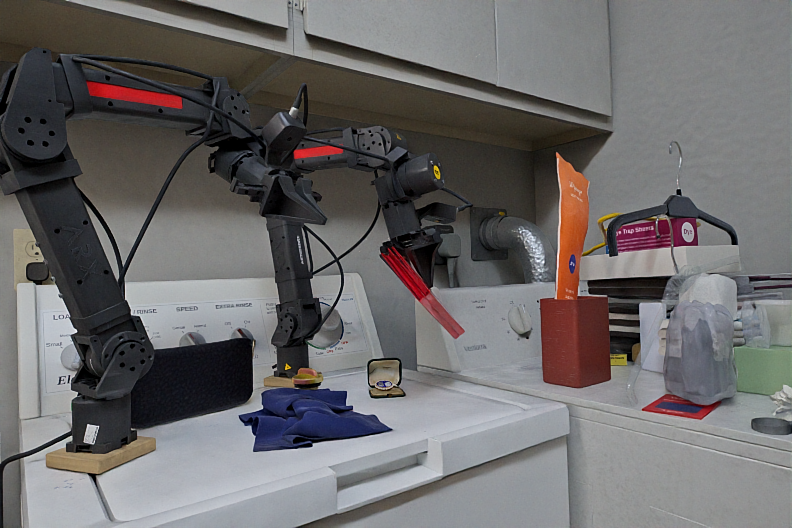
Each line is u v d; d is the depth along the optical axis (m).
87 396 0.604
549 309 0.922
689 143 1.432
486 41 1.254
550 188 1.802
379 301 1.444
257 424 0.687
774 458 0.608
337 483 0.616
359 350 1.196
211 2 0.865
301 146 0.976
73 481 0.555
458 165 1.639
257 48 0.940
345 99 1.334
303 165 0.977
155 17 0.833
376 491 0.601
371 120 1.439
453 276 1.502
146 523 0.456
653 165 1.513
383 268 1.456
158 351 0.751
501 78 1.281
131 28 0.922
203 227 1.169
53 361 0.868
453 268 1.501
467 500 0.684
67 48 0.993
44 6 0.839
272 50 0.950
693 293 0.884
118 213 1.069
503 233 1.595
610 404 0.776
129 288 0.987
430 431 0.688
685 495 0.689
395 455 0.642
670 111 1.472
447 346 1.066
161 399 0.748
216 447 0.647
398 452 0.645
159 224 1.114
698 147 1.414
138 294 0.991
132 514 0.475
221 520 0.486
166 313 1.002
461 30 1.205
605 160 1.635
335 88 1.252
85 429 0.589
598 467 0.791
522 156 1.822
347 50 1.044
